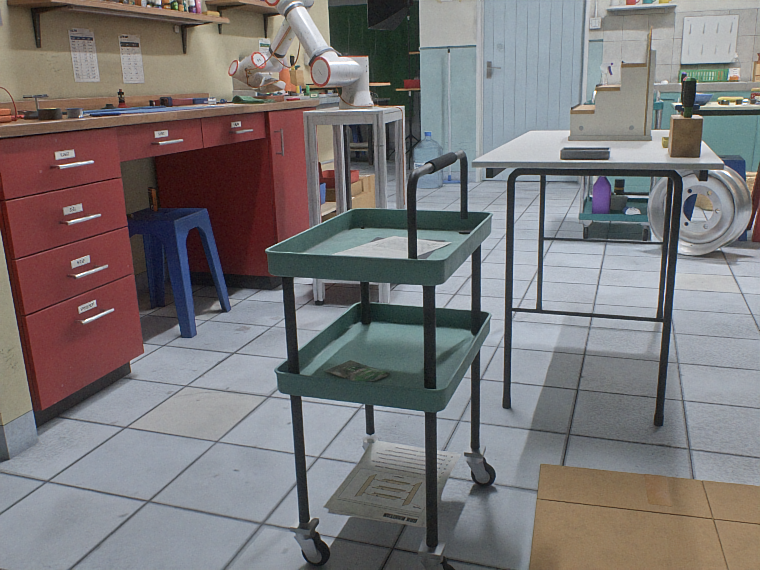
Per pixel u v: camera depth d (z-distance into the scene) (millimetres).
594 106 2531
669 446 1830
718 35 5657
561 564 1390
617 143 2197
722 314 2815
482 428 1958
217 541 1504
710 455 1780
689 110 1764
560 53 6198
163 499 1665
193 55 3621
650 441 1858
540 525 1514
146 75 3285
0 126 1773
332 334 1549
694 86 1744
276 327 2829
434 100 6562
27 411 1913
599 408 2053
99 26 2977
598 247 3980
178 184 3345
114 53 3074
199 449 1891
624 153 1910
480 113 6511
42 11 2621
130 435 1980
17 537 1536
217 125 2757
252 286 3375
